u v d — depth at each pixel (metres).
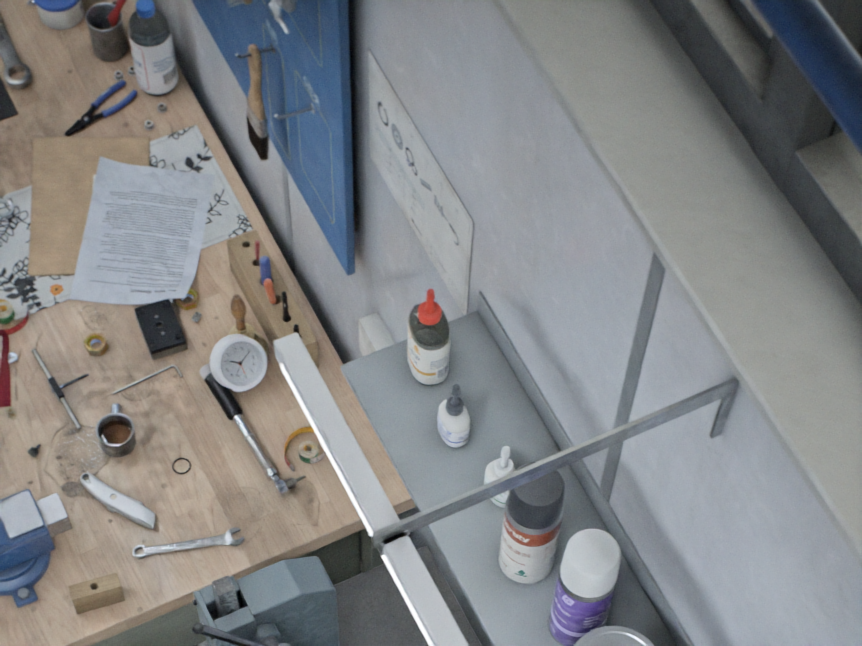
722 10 1.688
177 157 3.288
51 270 3.174
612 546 1.974
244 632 2.583
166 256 3.195
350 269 2.767
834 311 1.623
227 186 3.263
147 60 3.250
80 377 3.078
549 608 2.156
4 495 2.993
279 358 1.712
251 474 3.020
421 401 2.273
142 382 3.090
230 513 2.988
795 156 1.625
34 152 3.279
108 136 3.305
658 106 1.716
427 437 2.251
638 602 2.162
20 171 3.268
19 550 2.864
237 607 2.567
